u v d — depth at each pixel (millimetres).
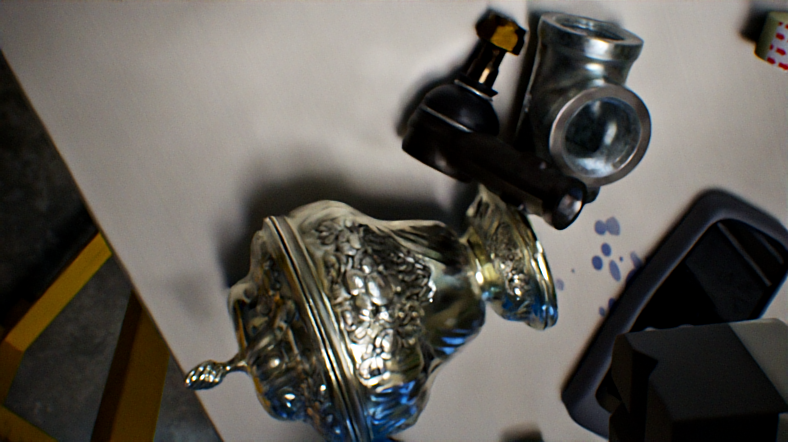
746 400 90
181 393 1602
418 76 541
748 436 89
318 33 529
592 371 591
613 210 578
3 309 1526
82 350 1561
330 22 527
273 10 523
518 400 617
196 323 580
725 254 570
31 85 525
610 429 108
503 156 490
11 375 1353
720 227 564
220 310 579
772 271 577
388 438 618
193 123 539
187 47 525
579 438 630
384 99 544
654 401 93
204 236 562
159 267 566
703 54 551
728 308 583
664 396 91
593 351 597
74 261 1364
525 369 609
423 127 516
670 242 577
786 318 613
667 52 549
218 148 545
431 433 619
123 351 881
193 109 537
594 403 595
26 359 1558
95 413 1601
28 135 1438
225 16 522
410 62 538
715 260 571
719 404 90
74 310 1537
